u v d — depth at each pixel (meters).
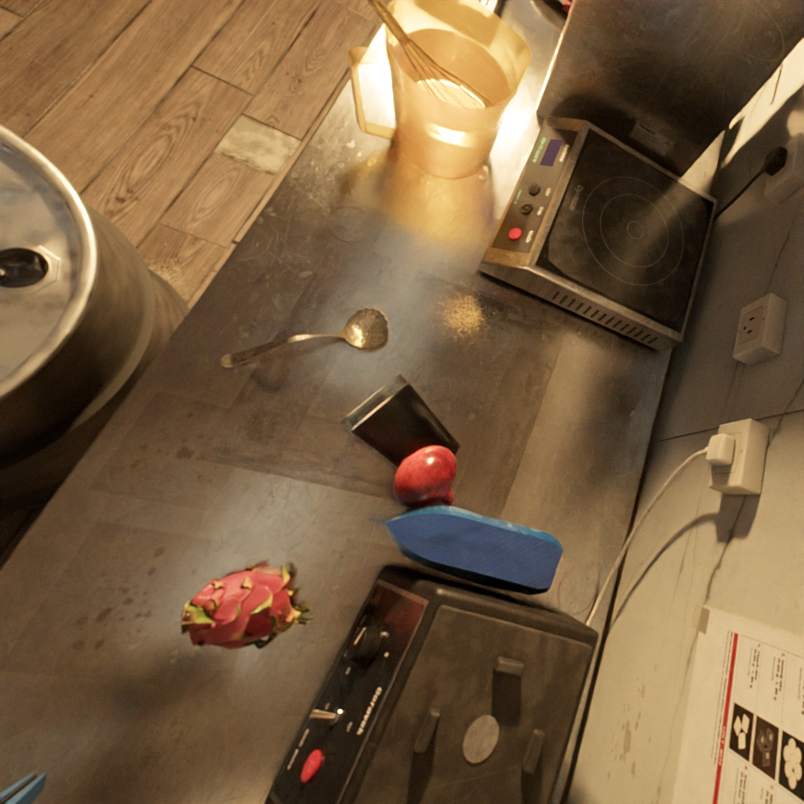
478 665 0.697
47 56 1.499
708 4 0.856
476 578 0.770
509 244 0.977
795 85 1.145
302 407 0.846
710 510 0.814
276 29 1.750
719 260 1.154
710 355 1.014
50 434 0.941
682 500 0.903
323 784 0.653
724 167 1.359
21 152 0.849
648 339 1.085
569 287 0.976
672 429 1.043
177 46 1.625
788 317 0.818
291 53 1.748
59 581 0.709
